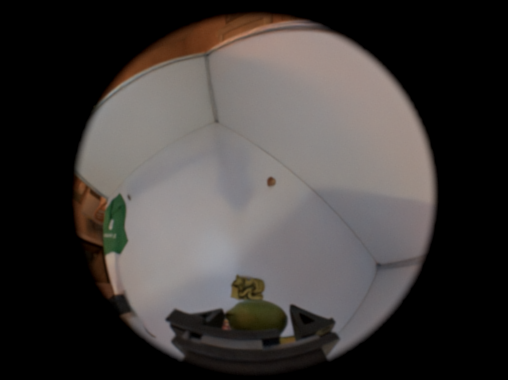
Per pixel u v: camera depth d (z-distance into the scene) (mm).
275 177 467
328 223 366
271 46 137
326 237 338
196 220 362
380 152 147
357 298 188
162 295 200
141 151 475
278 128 392
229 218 372
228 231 349
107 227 265
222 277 272
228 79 367
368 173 205
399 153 98
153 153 562
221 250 317
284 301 233
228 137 622
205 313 60
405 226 119
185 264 280
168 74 256
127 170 449
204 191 424
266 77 253
